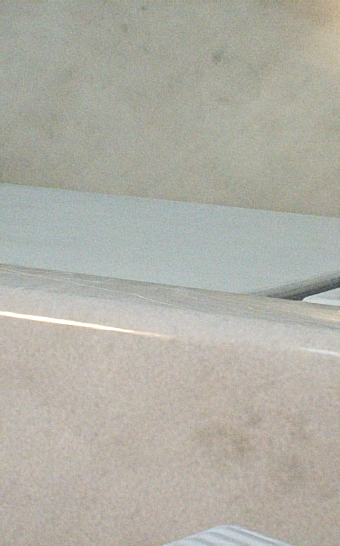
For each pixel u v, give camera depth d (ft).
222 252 1.821
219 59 3.603
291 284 1.492
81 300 0.731
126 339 0.712
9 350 0.737
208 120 3.624
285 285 1.473
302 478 0.684
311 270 1.665
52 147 3.788
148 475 0.713
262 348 0.687
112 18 3.700
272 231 2.370
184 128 3.649
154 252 1.728
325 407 0.677
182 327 0.704
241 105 3.590
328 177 3.521
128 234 2.001
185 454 0.705
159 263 1.583
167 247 1.825
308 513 0.684
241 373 0.692
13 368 0.737
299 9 3.519
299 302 0.796
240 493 0.696
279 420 0.686
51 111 3.782
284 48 3.539
